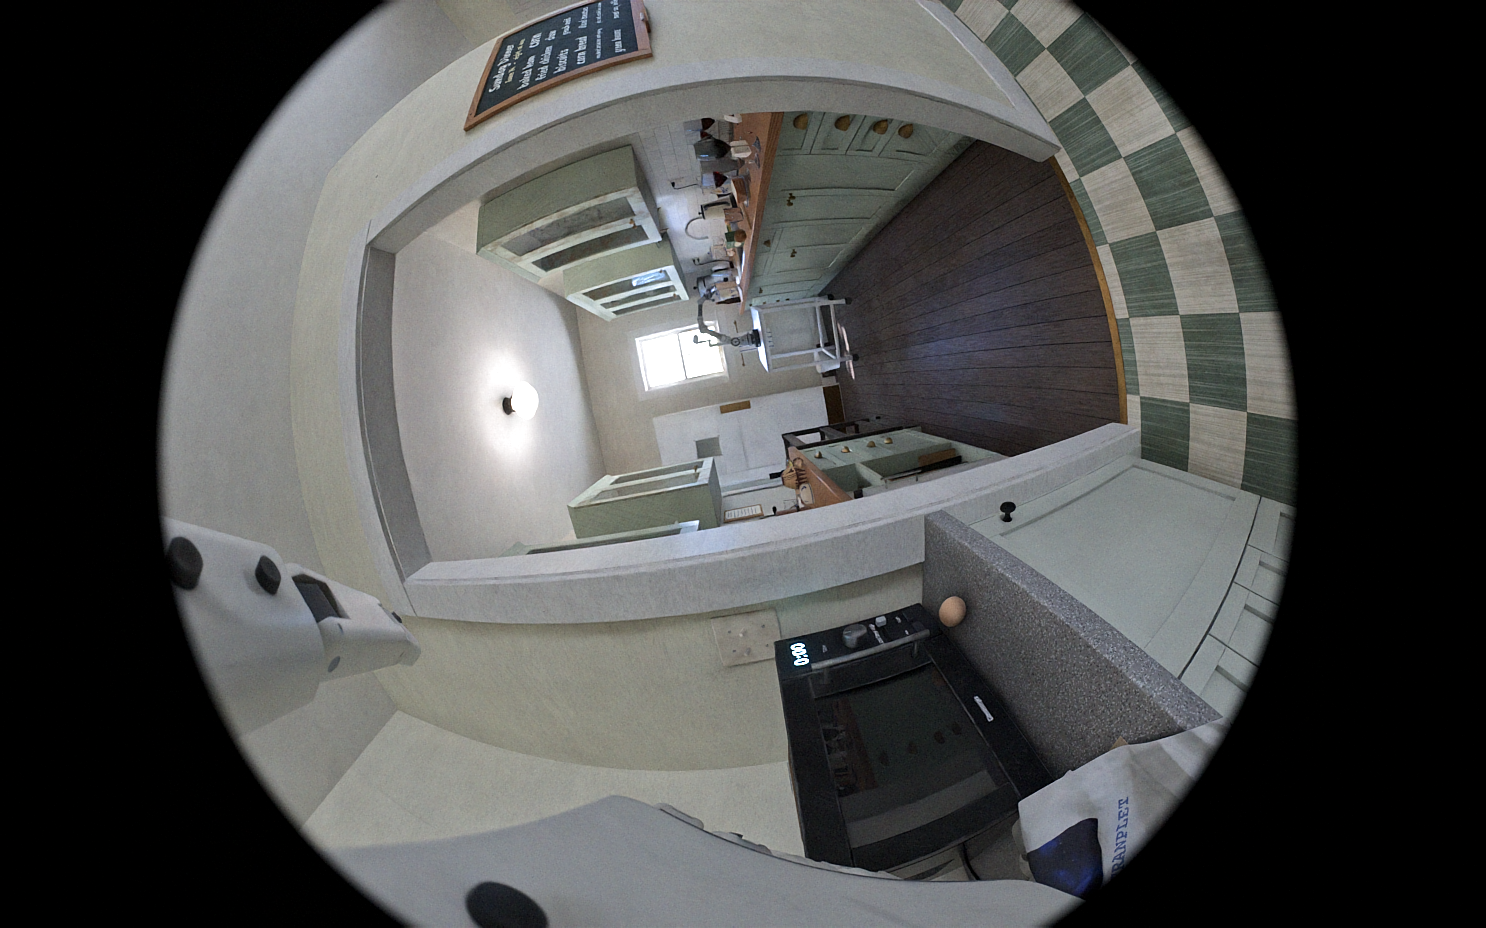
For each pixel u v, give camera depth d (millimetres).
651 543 726
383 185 477
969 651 438
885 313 2509
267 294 332
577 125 522
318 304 529
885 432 2473
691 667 671
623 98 477
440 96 418
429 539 1447
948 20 325
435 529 1515
